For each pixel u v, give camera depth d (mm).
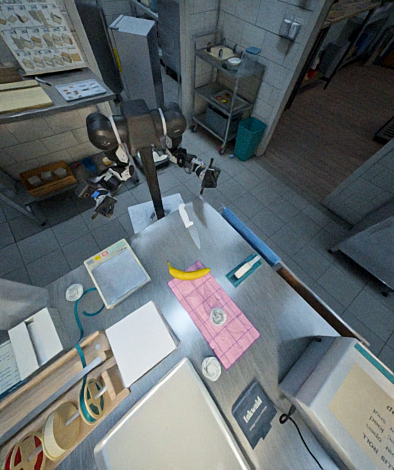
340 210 1989
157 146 773
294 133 2804
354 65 4026
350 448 392
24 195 1779
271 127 2127
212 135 2689
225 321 632
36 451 426
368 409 422
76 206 1939
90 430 484
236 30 1918
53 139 1822
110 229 1818
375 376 451
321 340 575
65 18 1382
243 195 2124
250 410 513
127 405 518
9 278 1544
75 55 1451
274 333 622
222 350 589
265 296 682
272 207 2055
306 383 475
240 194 2130
